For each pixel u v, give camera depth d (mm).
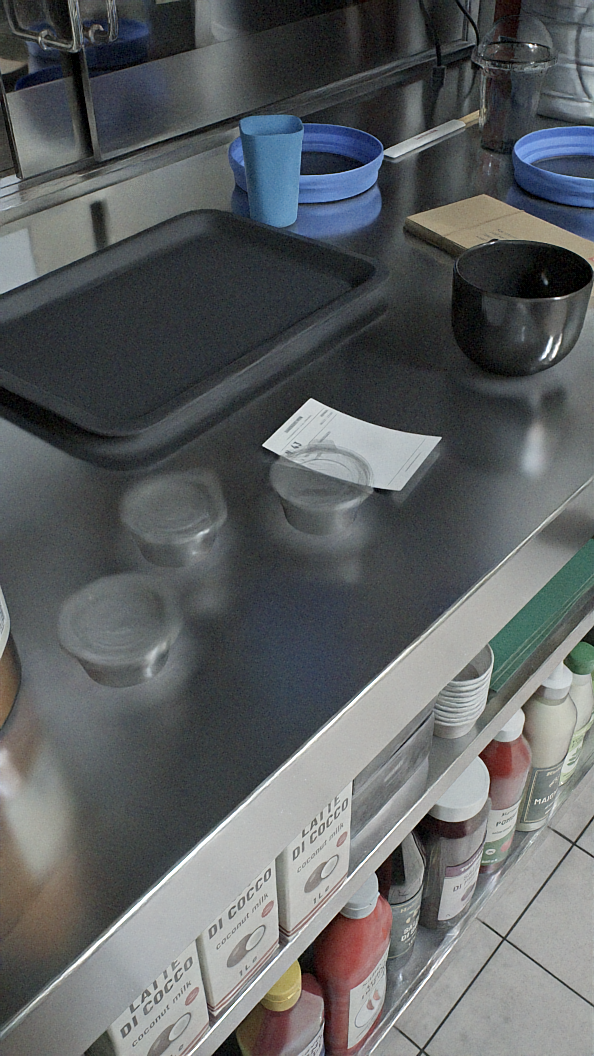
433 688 589
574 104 1221
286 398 736
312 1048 892
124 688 514
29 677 521
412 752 786
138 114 1106
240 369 733
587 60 1184
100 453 682
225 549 600
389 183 1083
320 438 690
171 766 475
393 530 613
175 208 1033
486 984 1290
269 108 1258
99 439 696
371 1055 1008
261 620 552
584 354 782
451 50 1475
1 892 424
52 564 591
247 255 932
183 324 825
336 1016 930
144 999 548
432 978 1077
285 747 483
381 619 552
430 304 853
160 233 941
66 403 698
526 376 757
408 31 1409
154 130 1134
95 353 788
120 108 1084
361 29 1330
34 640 542
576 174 1081
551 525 627
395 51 1406
